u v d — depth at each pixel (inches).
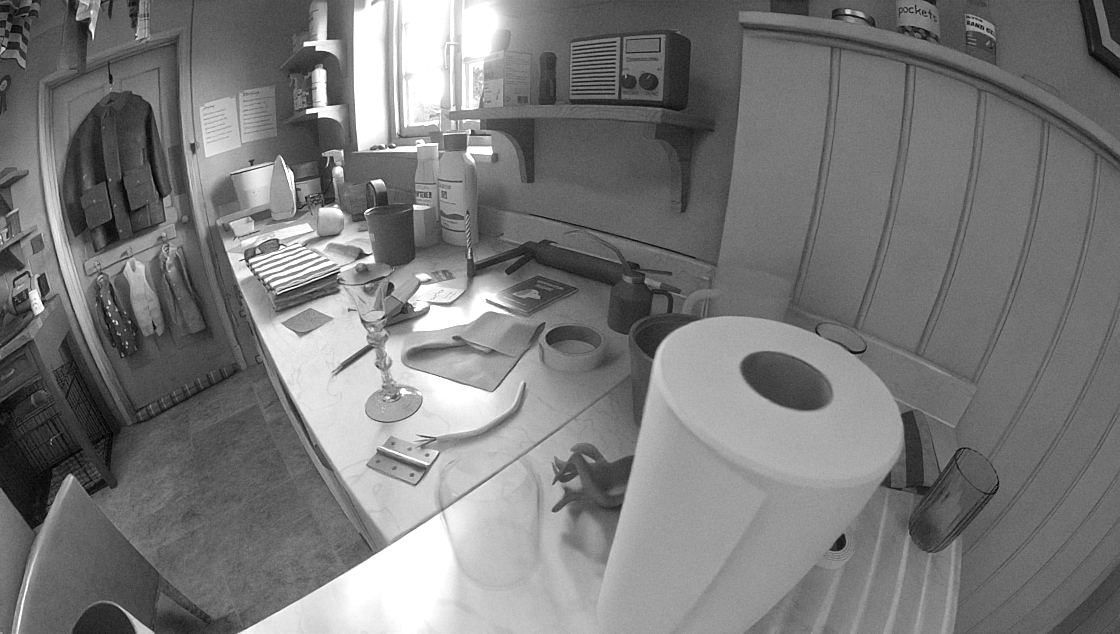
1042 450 11.01
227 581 36.63
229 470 53.73
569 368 20.95
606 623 8.96
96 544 16.81
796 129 18.33
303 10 56.79
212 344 74.84
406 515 13.07
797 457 4.25
